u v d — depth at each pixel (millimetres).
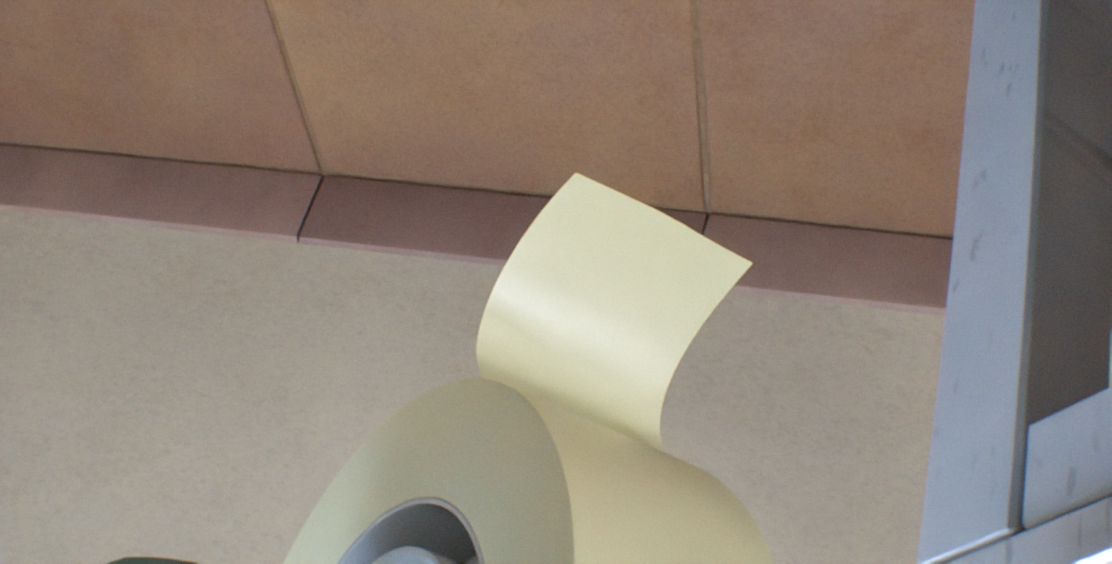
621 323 135
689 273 134
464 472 121
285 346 1526
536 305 132
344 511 137
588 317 134
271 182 1651
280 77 1545
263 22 1489
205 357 1529
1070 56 451
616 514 109
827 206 1509
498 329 130
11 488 1458
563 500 107
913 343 1444
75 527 1423
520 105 1499
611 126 1493
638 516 110
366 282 1565
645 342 137
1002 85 453
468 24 1430
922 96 1369
